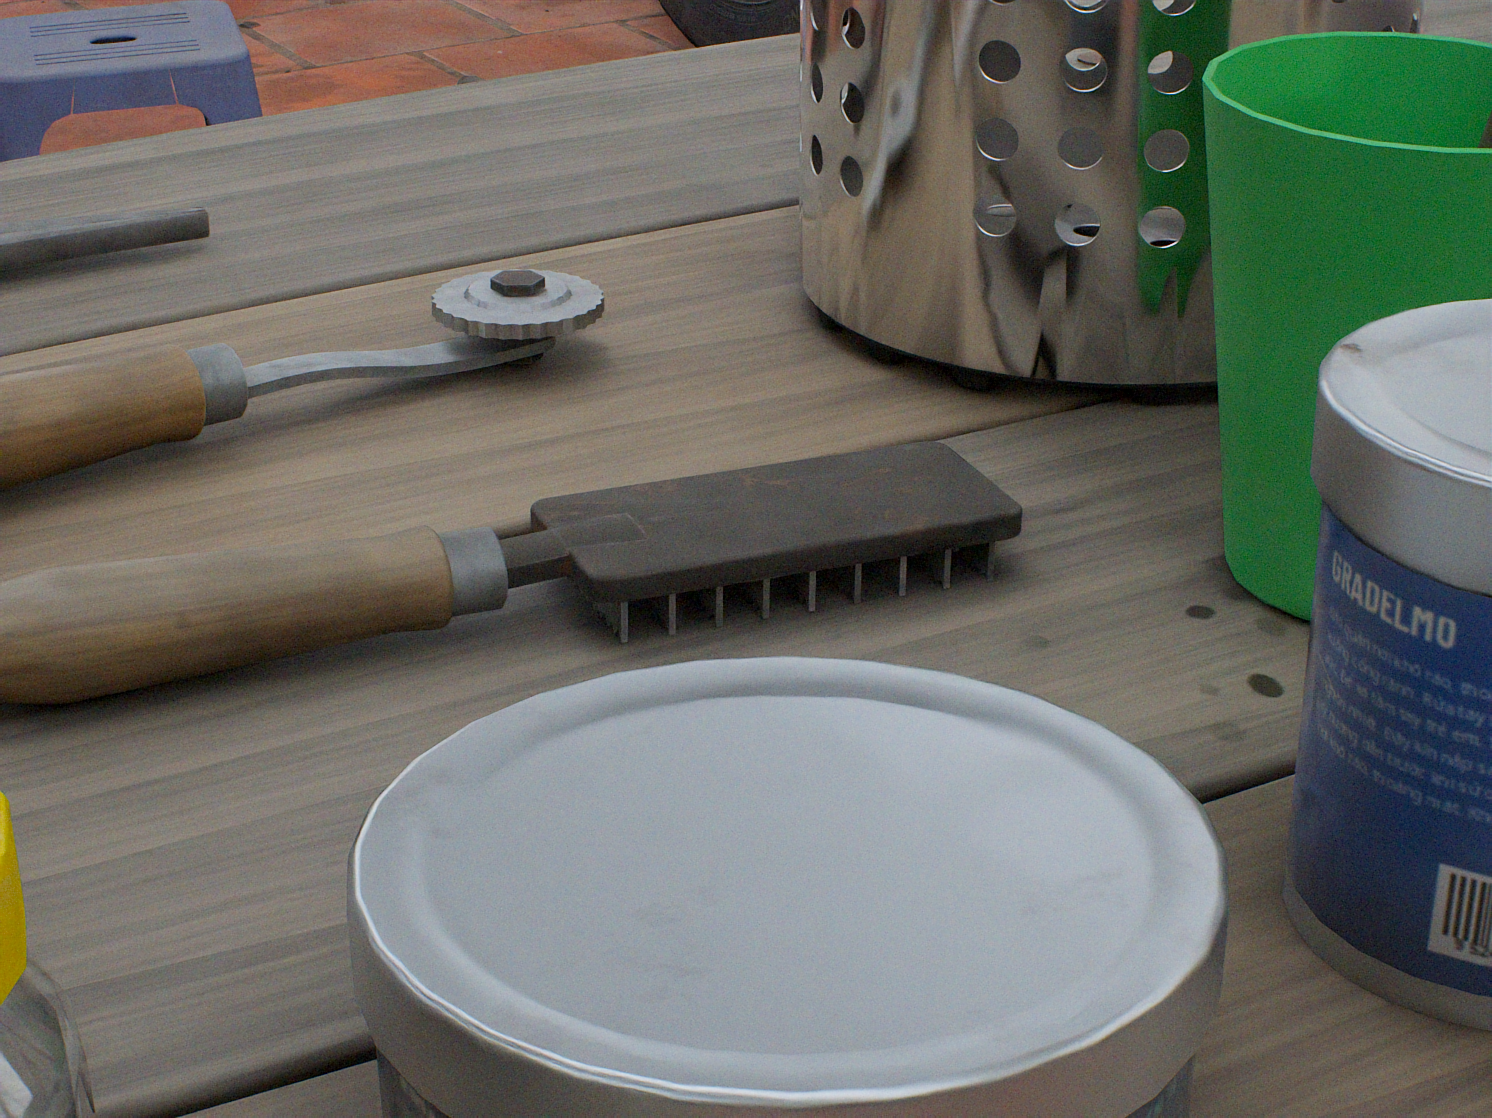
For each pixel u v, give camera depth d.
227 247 0.732
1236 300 0.521
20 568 0.561
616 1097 0.327
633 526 0.540
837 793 0.388
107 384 0.593
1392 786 0.412
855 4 0.625
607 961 0.351
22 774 0.487
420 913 0.358
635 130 0.821
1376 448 0.395
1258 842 0.468
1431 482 0.388
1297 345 0.510
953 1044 0.333
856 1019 0.340
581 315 0.644
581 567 0.527
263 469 0.604
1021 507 0.553
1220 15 0.594
